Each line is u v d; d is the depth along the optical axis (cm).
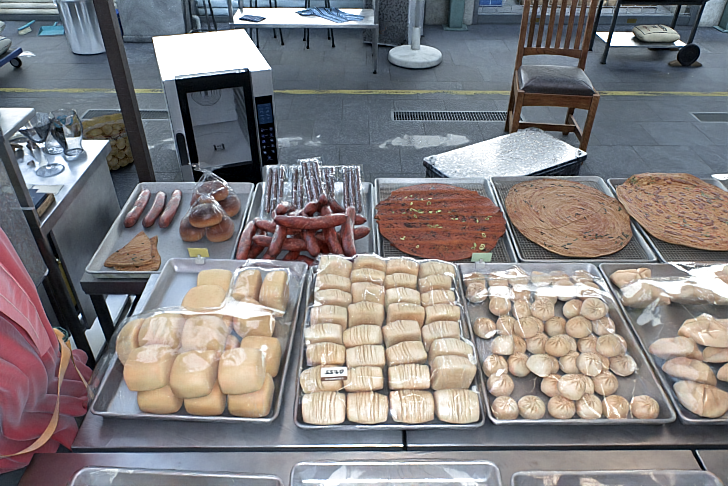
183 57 315.5
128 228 193.4
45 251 166.3
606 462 118.6
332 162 369.9
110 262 174.9
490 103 451.7
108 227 203.7
